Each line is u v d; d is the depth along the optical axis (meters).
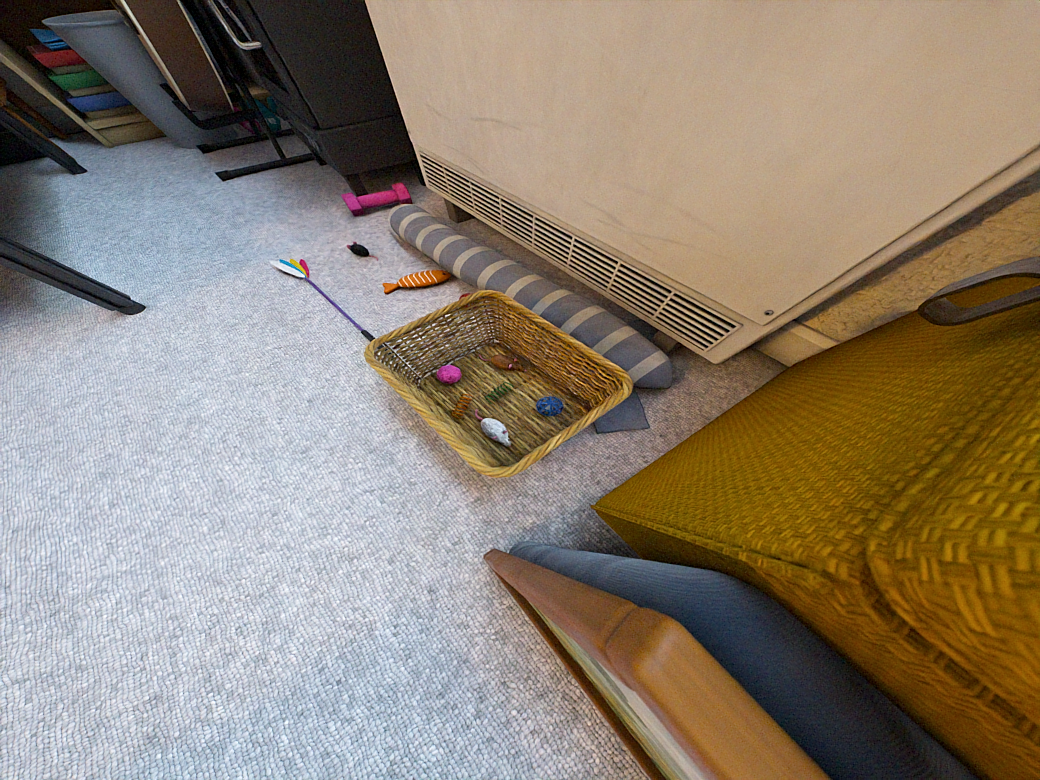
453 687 0.273
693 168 0.250
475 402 0.426
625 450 0.390
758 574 0.092
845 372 0.215
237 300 0.558
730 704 0.058
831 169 0.193
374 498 0.363
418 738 0.256
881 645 0.066
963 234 0.262
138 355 0.490
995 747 0.060
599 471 0.376
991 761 0.065
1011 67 0.132
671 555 0.166
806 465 0.122
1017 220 0.238
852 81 0.165
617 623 0.078
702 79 0.209
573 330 0.425
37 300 0.567
